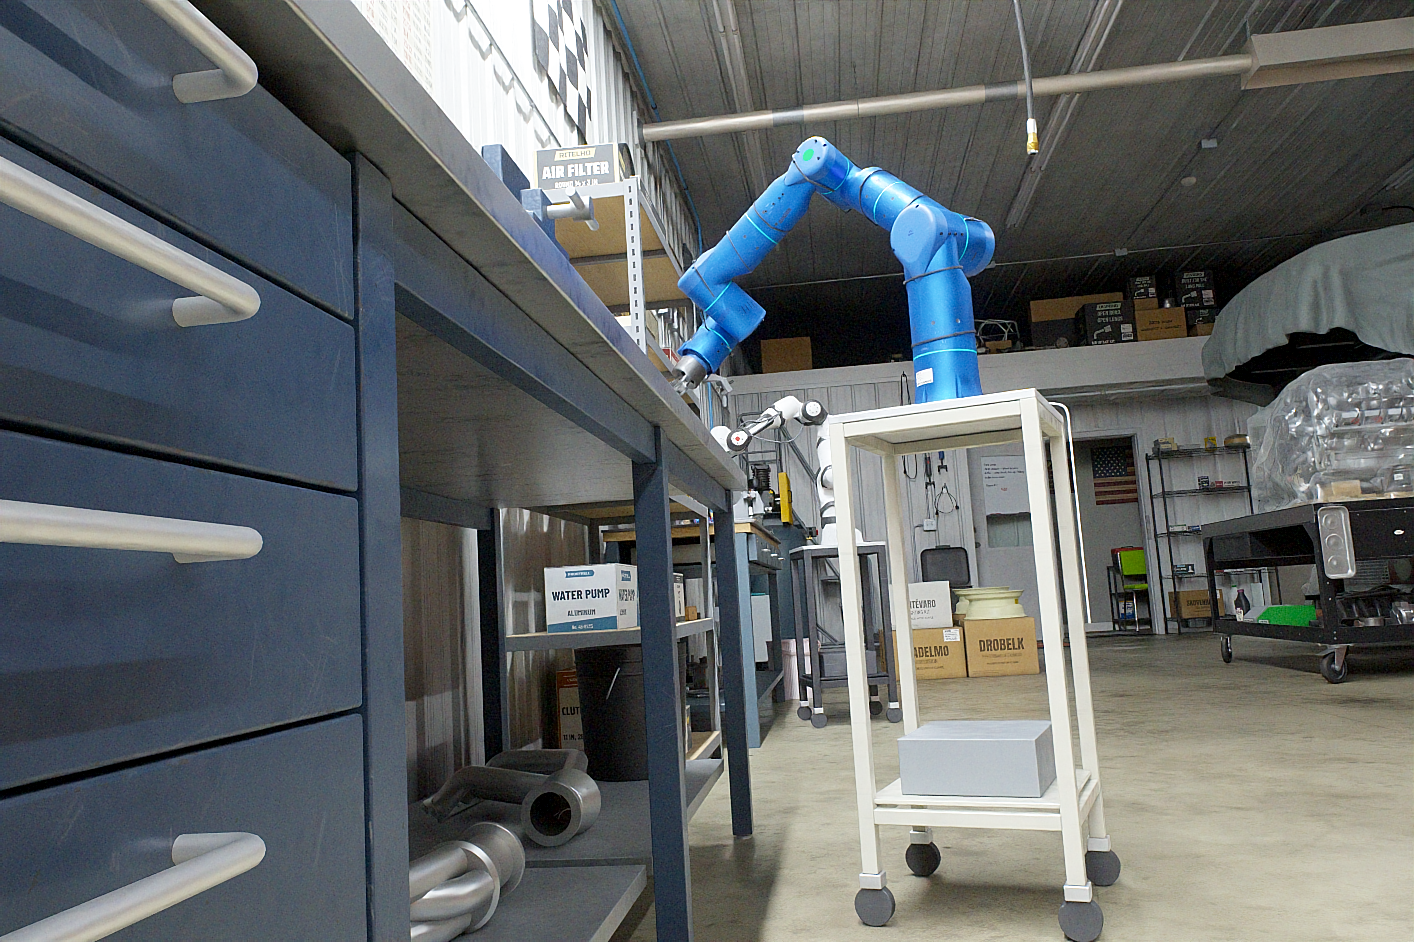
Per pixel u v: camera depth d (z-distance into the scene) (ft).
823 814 9.453
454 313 2.686
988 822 5.960
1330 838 7.554
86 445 1.327
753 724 13.967
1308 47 18.618
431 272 2.548
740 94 20.880
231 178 1.619
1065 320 35.084
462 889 4.156
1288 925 5.776
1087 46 19.606
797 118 19.945
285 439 1.719
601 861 5.519
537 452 6.257
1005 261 33.203
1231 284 37.494
